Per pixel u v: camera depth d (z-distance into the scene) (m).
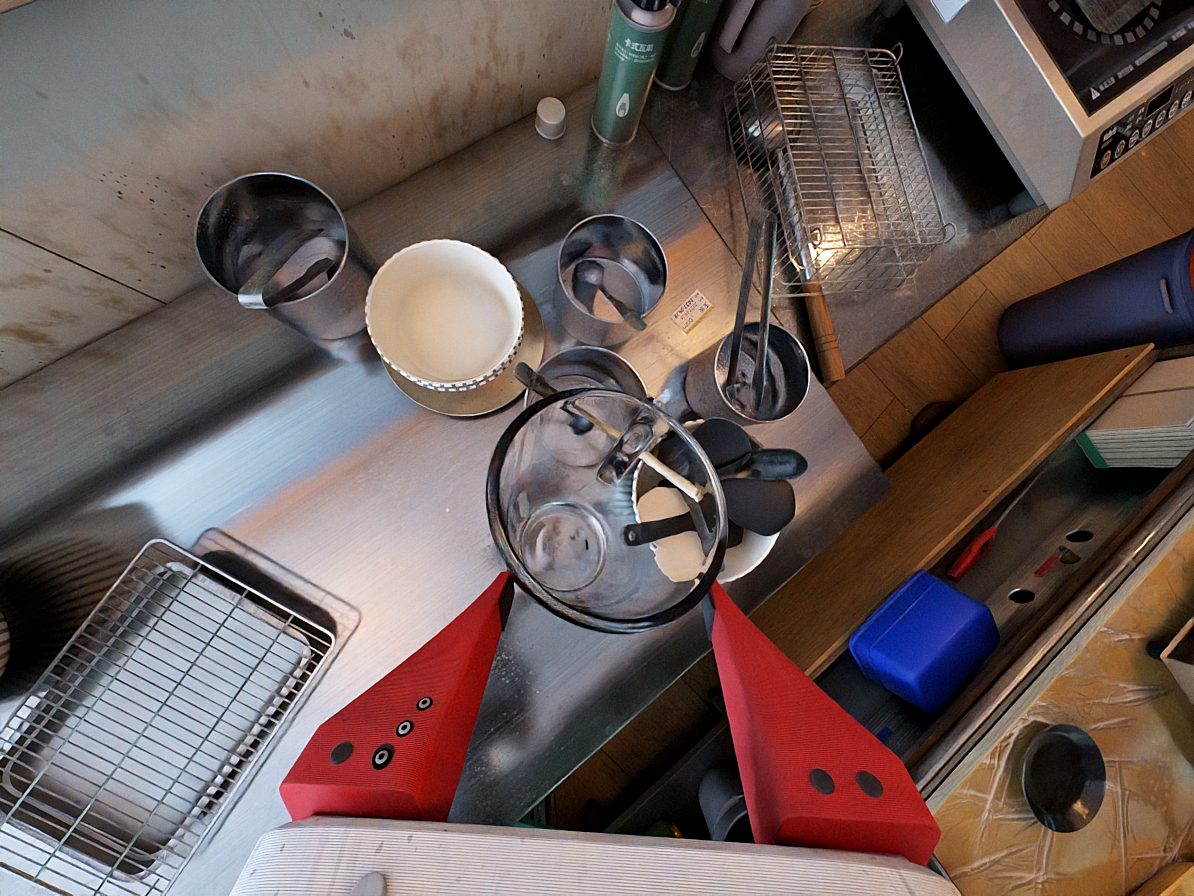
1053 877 0.604
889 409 1.555
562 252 0.484
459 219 0.553
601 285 0.531
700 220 0.609
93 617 0.422
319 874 0.070
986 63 0.625
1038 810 0.594
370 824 0.077
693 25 0.539
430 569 0.510
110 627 0.426
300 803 0.089
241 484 0.486
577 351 0.440
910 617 0.856
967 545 0.992
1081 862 0.613
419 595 0.506
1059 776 0.610
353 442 0.509
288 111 0.400
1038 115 0.611
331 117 0.430
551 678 0.522
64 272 0.402
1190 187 1.905
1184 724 0.663
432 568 0.511
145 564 0.429
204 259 0.399
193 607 0.467
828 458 0.609
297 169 0.456
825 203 0.657
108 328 0.483
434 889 0.068
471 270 0.467
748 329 0.524
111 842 0.424
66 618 0.448
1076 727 0.604
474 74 0.488
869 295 0.656
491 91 0.523
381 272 0.418
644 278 0.560
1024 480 0.998
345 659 0.487
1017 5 0.588
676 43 0.565
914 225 0.541
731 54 0.613
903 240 0.622
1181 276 1.170
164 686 0.456
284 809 0.465
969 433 1.275
